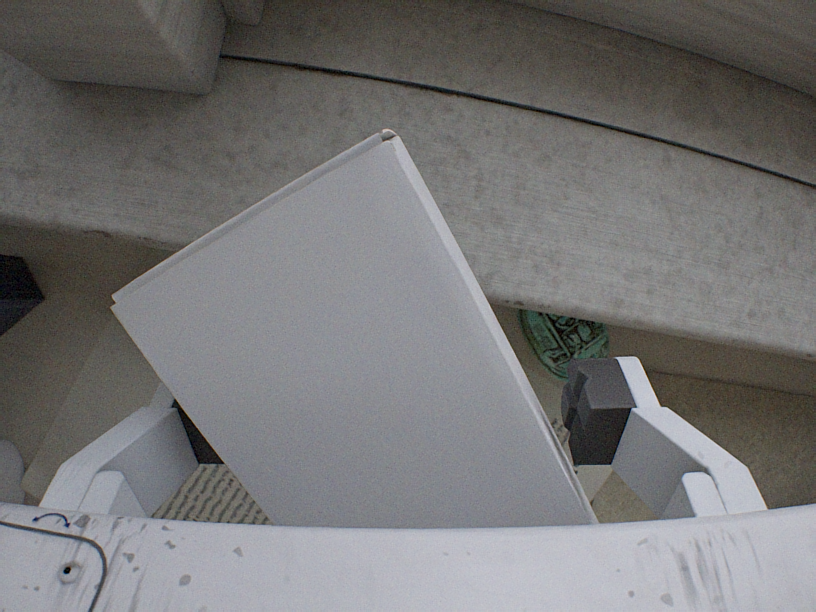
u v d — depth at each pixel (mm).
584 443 109
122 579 66
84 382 283
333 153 194
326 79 194
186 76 171
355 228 84
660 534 71
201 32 167
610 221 201
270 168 193
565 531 73
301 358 91
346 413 94
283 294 87
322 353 91
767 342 206
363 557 70
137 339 90
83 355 283
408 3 195
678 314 203
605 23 193
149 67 165
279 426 96
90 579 66
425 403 93
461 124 197
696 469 91
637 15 182
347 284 87
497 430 95
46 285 281
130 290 89
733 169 203
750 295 205
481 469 98
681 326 204
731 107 203
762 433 303
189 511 288
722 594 63
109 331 283
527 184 199
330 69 195
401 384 92
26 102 187
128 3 121
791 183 205
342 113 194
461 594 65
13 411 282
